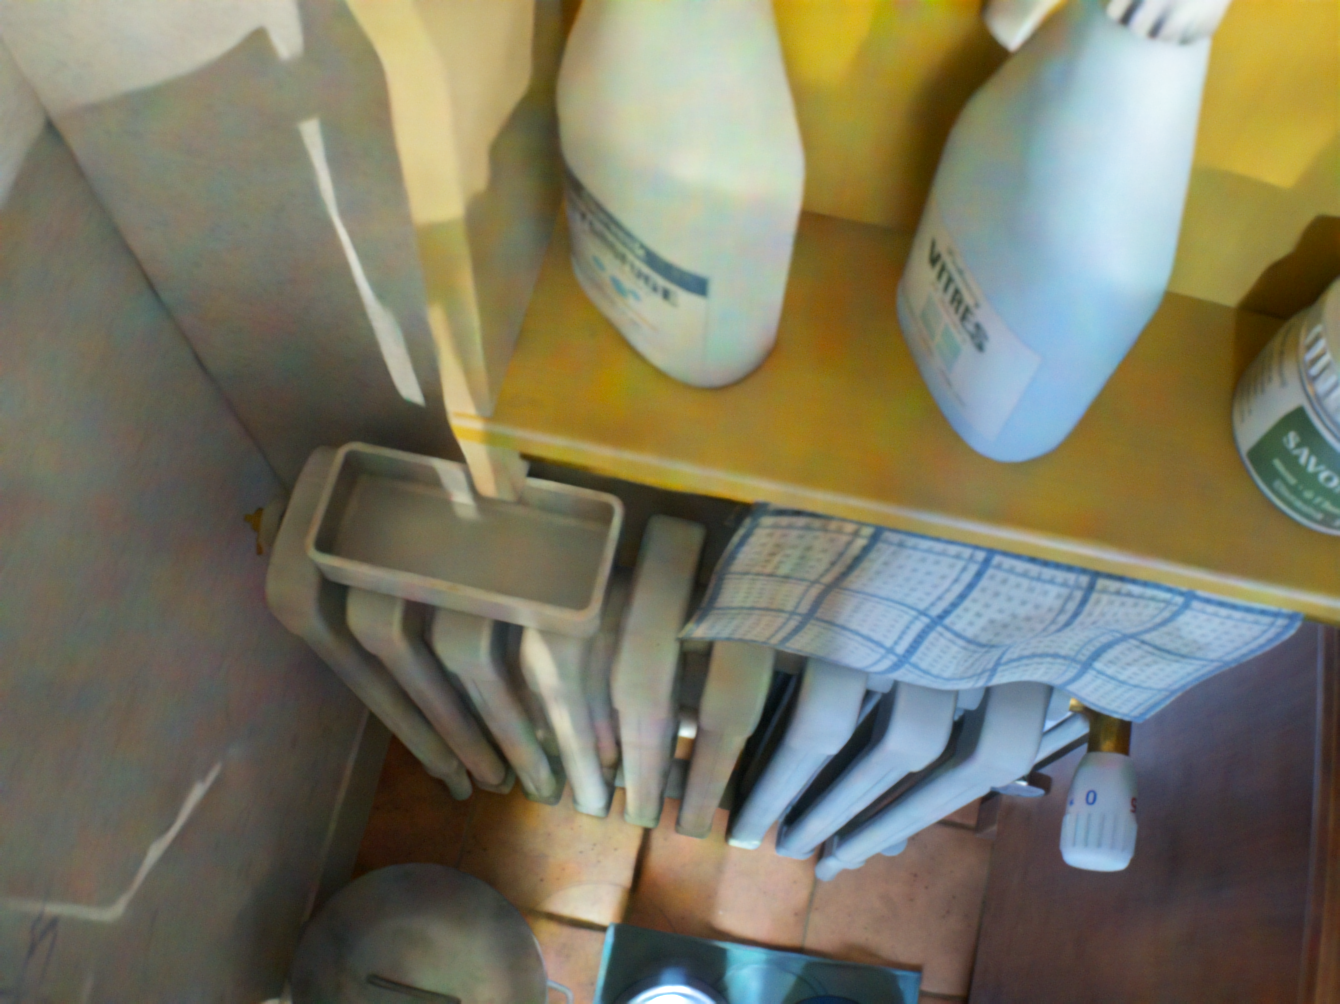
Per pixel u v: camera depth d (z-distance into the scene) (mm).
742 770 1317
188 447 820
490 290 410
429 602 727
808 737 742
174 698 872
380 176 556
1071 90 302
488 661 755
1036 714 708
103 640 746
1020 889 1188
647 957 1383
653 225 375
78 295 637
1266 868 668
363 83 493
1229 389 461
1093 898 965
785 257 396
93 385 675
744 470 445
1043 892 1108
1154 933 814
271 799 1130
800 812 1288
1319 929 563
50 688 686
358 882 1134
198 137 553
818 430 452
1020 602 509
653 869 1431
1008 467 446
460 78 321
